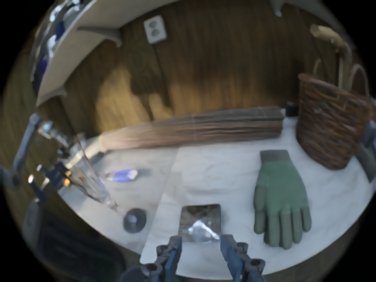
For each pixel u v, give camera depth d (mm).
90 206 249
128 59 461
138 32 372
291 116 378
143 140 410
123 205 249
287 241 86
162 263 53
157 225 192
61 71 351
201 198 229
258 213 157
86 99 633
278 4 137
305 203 118
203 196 232
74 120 787
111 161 439
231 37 348
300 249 71
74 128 855
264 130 295
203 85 501
